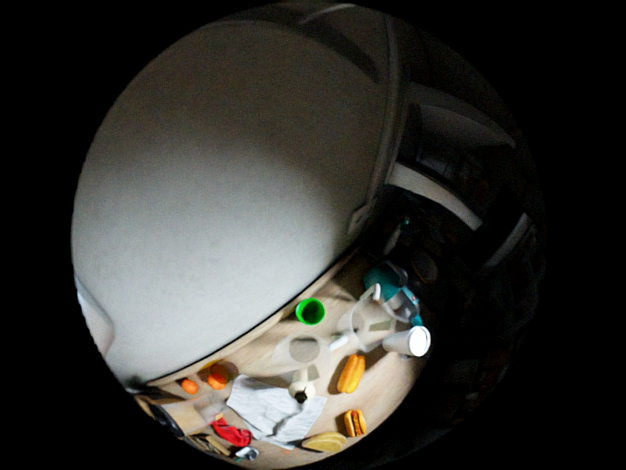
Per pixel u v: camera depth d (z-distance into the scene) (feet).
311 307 1.302
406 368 0.687
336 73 0.191
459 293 3.341
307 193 0.547
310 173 0.484
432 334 0.899
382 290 1.183
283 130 0.290
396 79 0.246
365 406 0.435
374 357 0.906
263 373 0.786
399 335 0.823
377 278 1.248
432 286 1.379
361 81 0.252
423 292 1.340
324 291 1.538
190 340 0.427
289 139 0.325
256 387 0.636
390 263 1.135
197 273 0.342
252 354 0.932
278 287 0.896
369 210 1.386
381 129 0.611
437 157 3.653
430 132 1.423
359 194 0.965
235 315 0.685
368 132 0.548
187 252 0.281
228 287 0.508
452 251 5.053
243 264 0.510
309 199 0.581
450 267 4.597
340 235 1.188
